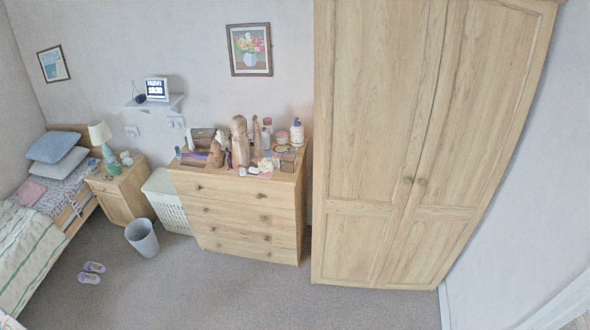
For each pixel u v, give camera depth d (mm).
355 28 849
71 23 1535
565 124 684
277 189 1524
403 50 859
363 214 1343
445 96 913
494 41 747
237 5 1380
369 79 950
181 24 1487
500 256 1059
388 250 1483
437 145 1043
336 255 1597
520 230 932
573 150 641
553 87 743
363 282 1734
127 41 1596
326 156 1177
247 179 1504
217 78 1684
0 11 1427
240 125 1421
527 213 899
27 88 1938
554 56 715
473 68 829
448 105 932
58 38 1626
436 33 787
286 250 1859
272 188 1526
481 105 902
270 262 2046
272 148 1669
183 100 1825
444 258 1471
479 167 1064
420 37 817
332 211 1367
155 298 1747
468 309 1247
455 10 721
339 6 813
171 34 1535
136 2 1414
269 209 1634
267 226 1735
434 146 1047
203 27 1486
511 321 829
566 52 643
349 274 1706
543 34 661
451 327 1390
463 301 1335
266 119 1697
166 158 2197
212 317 1667
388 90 960
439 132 1005
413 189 1196
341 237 1488
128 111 1969
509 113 886
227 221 1790
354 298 1772
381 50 877
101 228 2265
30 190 1805
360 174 1211
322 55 923
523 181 957
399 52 867
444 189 1172
